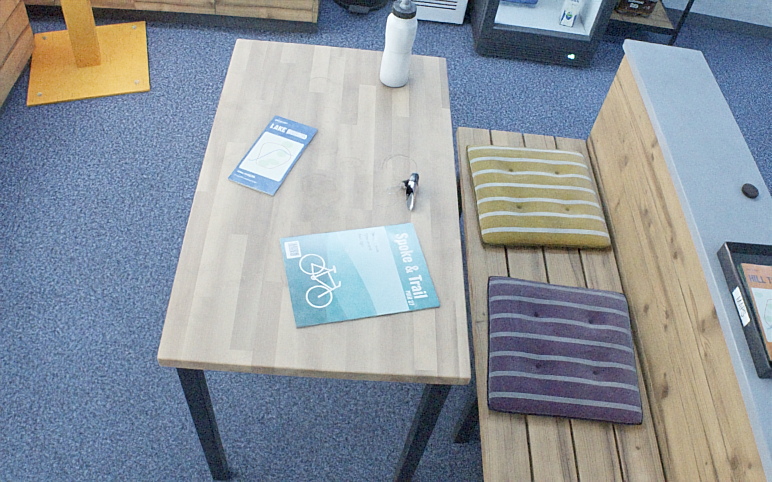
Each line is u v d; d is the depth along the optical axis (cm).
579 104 299.9
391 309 129.5
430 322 129.5
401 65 166.7
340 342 123.9
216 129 153.9
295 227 139.2
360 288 131.5
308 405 192.7
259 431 185.4
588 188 194.6
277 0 283.9
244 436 183.7
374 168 153.1
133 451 175.6
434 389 131.0
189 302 124.3
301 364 119.9
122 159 241.1
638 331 168.6
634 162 178.7
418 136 161.8
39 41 275.6
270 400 191.8
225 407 188.2
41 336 192.2
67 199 225.9
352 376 121.7
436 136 162.7
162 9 284.4
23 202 222.1
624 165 185.0
